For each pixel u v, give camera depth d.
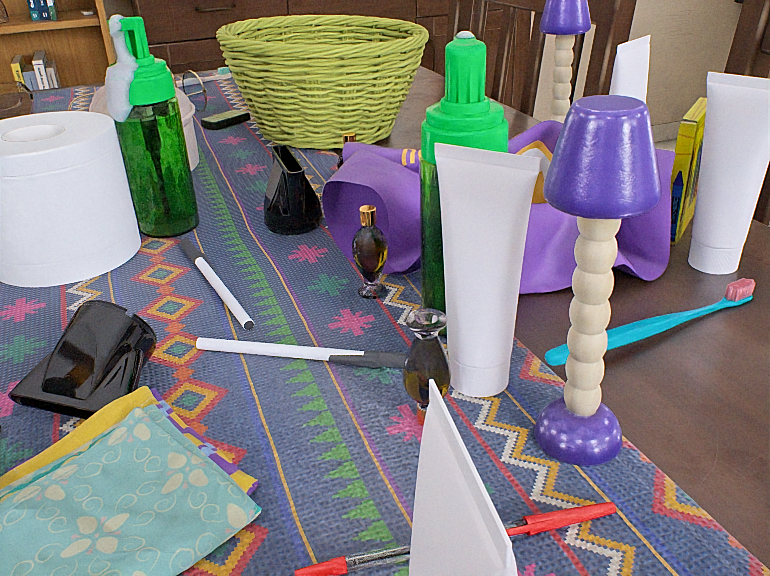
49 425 0.379
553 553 0.294
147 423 0.353
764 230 0.559
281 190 0.565
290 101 0.719
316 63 0.685
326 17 0.865
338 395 0.393
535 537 0.301
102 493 0.322
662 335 0.435
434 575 0.163
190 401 0.394
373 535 0.306
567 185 0.278
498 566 0.138
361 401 0.388
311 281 0.511
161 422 0.362
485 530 0.145
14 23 1.885
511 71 2.273
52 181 0.485
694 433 0.357
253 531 0.311
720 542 0.294
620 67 0.563
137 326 0.395
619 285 0.492
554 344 0.431
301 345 0.438
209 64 1.939
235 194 0.669
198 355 0.433
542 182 0.562
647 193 0.274
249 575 0.290
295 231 0.580
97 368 0.377
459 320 0.367
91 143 0.498
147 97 0.531
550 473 0.333
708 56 2.996
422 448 0.177
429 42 2.126
